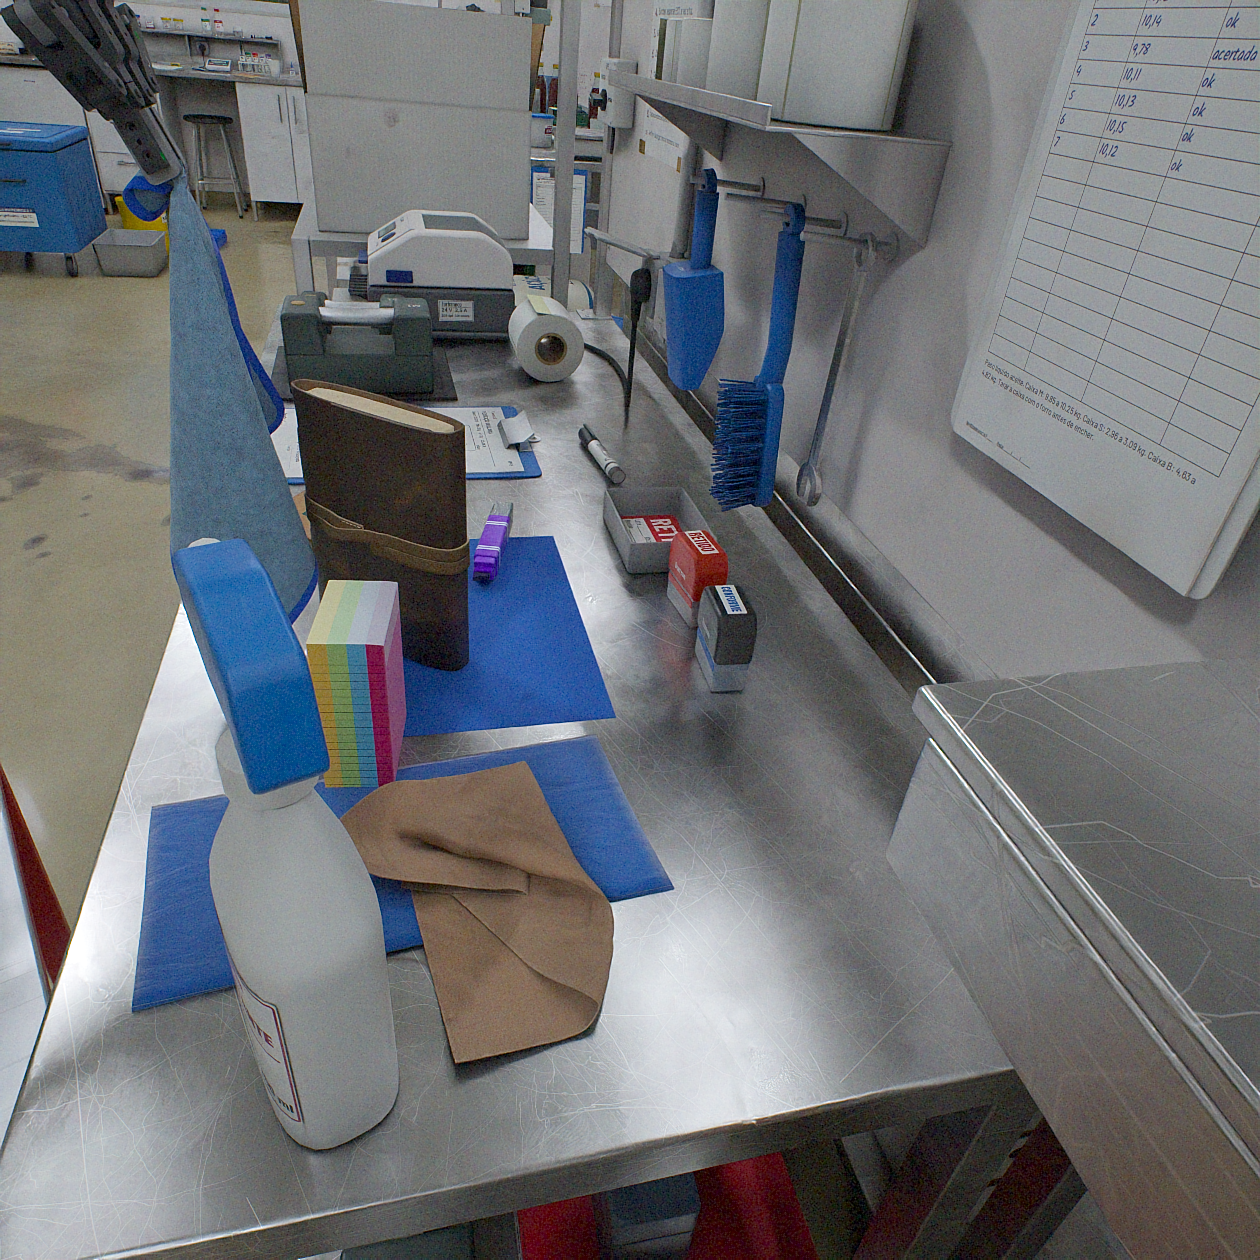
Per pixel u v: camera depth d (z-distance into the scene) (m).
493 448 1.083
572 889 0.532
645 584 0.851
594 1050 0.455
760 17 0.673
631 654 0.752
